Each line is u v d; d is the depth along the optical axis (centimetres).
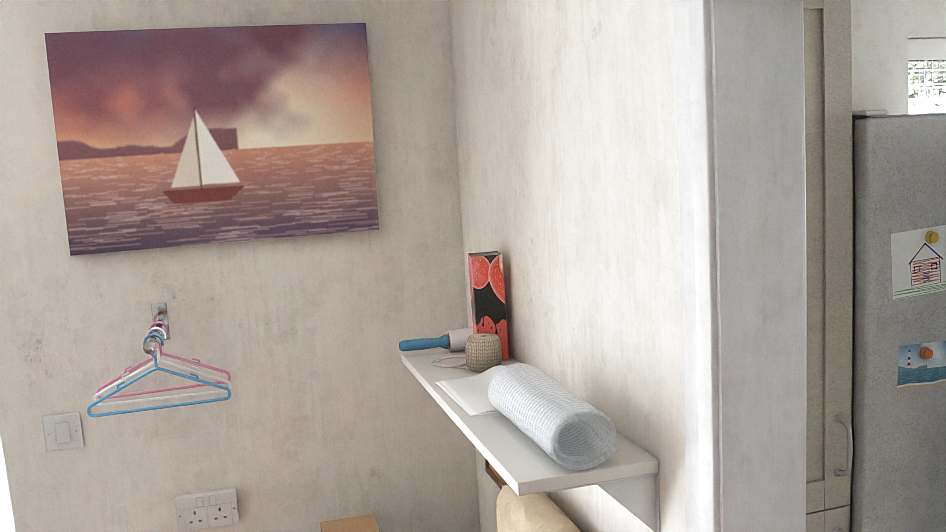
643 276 128.4
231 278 213.3
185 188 204.3
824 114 185.3
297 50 206.5
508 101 181.1
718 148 105.7
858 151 188.4
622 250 134.5
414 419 230.0
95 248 200.9
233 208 207.9
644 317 129.3
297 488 223.8
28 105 196.5
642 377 131.8
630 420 137.4
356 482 227.8
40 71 196.3
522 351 187.8
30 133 197.4
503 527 170.4
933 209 191.8
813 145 186.2
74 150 196.6
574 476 125.2
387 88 217.8
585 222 147.6
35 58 195.7
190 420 214.6
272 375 218.7
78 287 204.1
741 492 112.5
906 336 194.0
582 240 149.7
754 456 112.4
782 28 106.1
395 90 218.4
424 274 226.0
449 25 220.0
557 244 161.4
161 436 213.2
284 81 206.8
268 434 220.2
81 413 207.6
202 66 201.4
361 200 215.8
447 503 235.3
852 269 195.5
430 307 227.5
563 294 160.8
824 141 186.2
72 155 196.7
